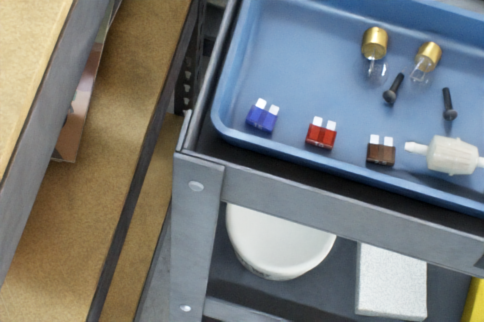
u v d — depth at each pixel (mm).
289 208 541
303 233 791
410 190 540
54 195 857
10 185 456
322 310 814
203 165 512
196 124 534
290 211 545
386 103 593
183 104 1322
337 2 613
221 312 783
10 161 452
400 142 582
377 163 571
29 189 496
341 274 829
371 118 588
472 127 591
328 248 786
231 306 758
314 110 586
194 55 1191
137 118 897
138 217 1279
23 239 837
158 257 1337
